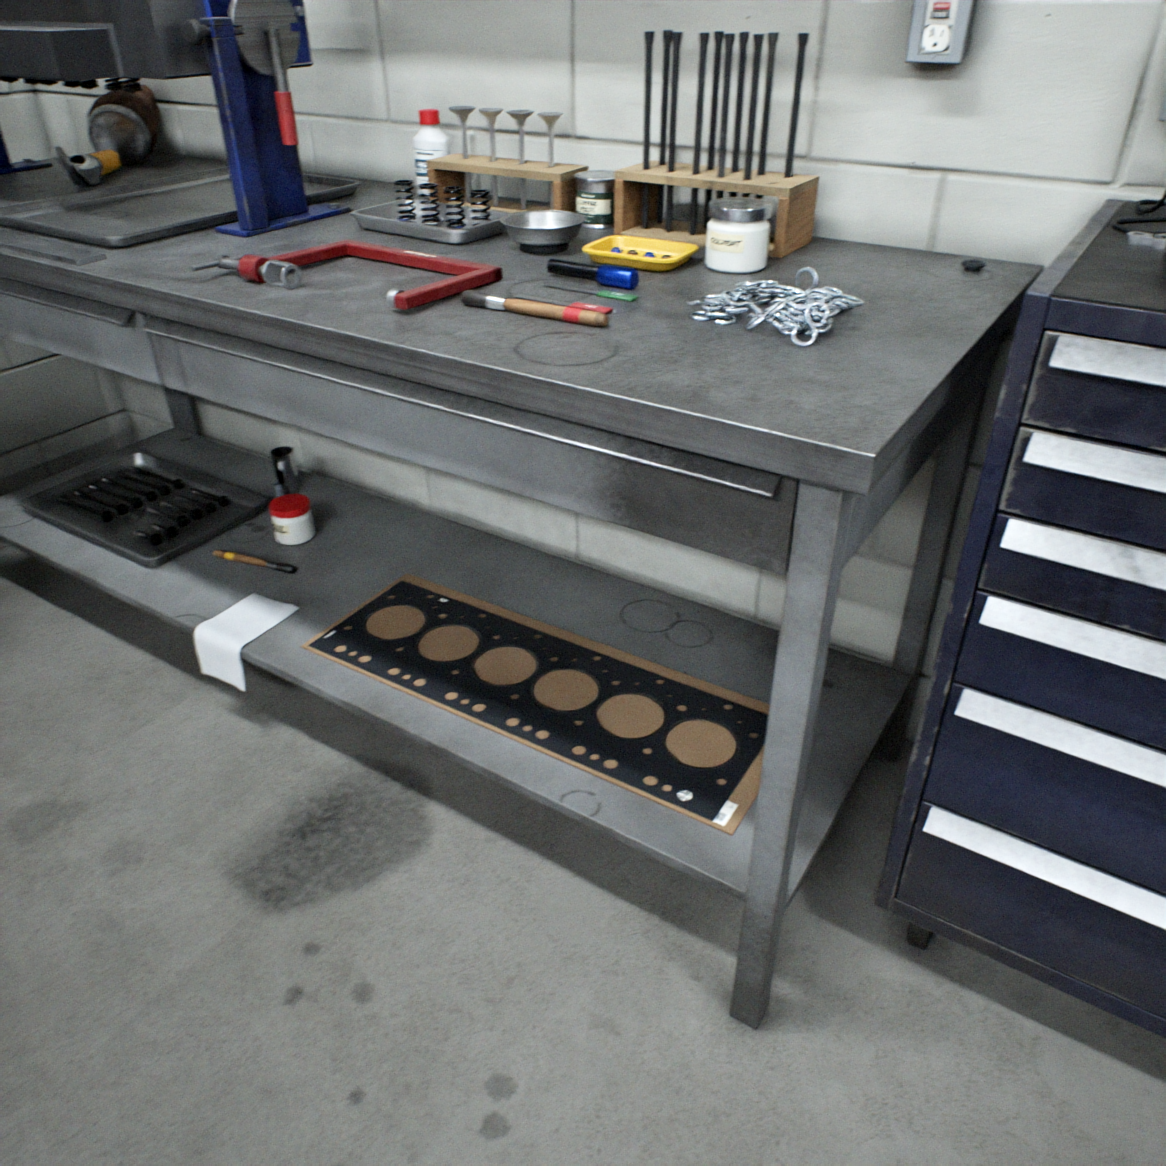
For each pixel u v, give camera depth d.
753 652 1.621
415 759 1.687
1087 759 0.976
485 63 1.564
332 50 1.722
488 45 1.546
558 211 1.361
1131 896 1.039
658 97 1.433
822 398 0.854
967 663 1.027
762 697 1.520
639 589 1.791
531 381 0.910
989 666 1.014
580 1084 1.190
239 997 1.293
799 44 1.221
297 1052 1.227
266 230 1.426
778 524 0.867
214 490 2.134
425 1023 1.260
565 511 1.931
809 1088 1.184
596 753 1.404
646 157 1.355
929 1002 1.283
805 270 1.015
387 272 1.230
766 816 1.052
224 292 1.154
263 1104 1.170
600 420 0.886
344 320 1.057
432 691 1.528
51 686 1.867
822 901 1.424
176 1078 1.198
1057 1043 1.233
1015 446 0.894
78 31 1.283
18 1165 1.111
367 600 1.755
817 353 0.957
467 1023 1.260
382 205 1.478
